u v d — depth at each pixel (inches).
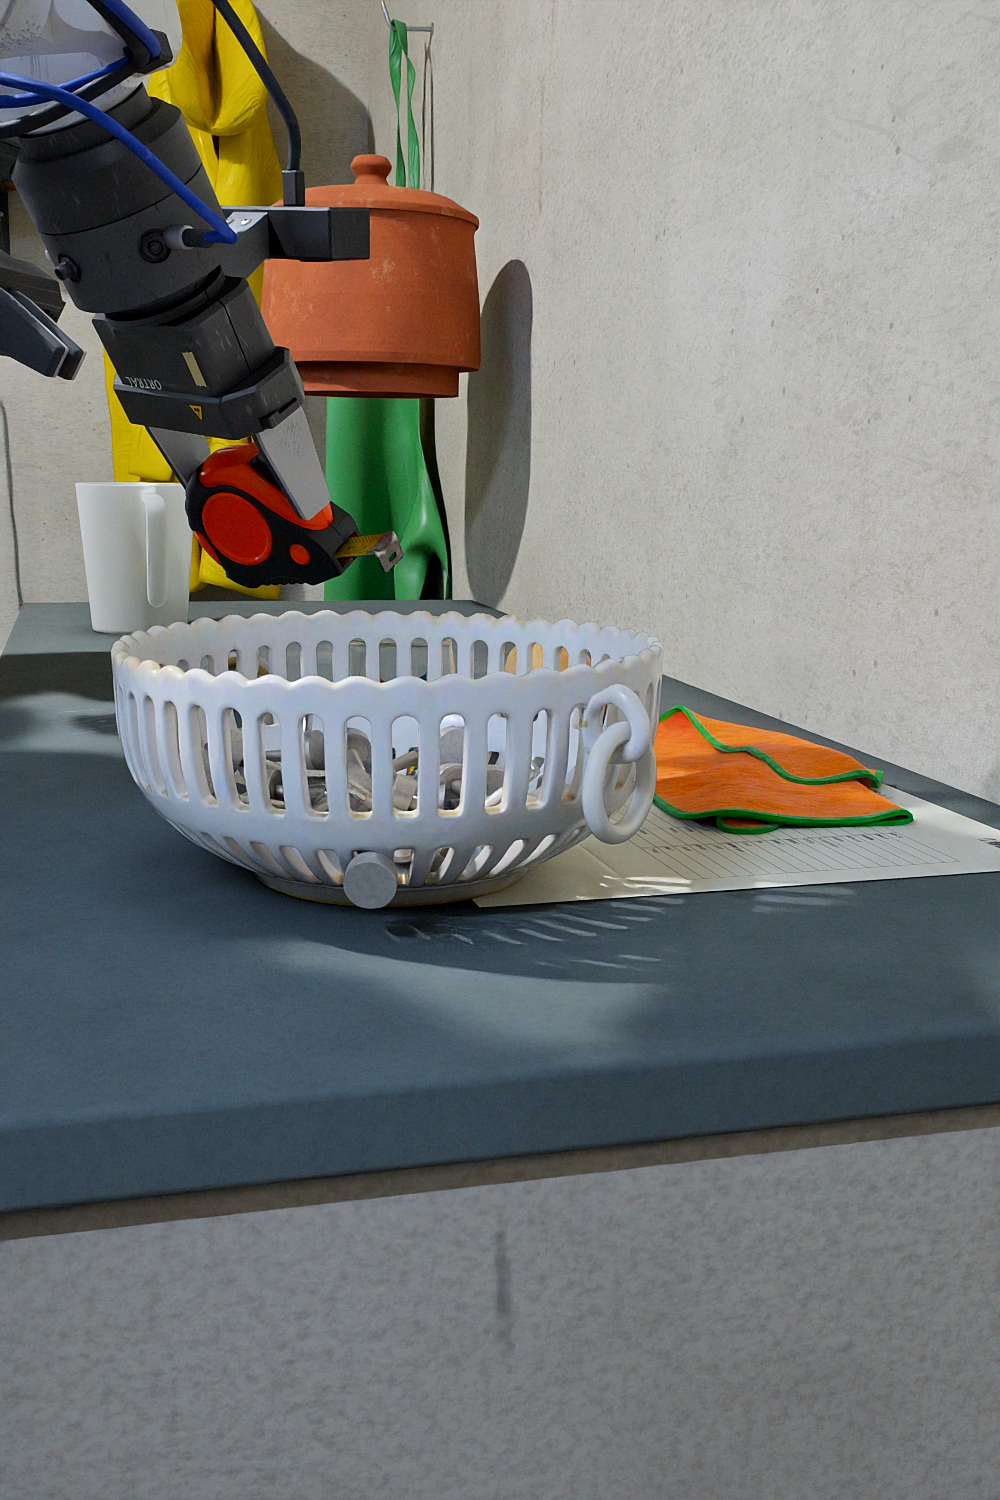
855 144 37.41
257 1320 17.84
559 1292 18.89
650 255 51.12
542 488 64.22
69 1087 16.97
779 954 22.05
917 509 35.20
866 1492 20.87
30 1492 17.50
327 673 49.53
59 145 26.70
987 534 32.49
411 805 23.59
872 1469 20.82
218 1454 18.06
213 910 23.64
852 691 38.53
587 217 57.31
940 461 34.18
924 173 34.41
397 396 69.80
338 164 99.62
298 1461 18.37
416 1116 17.43
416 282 61.35
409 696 20.89
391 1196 17.99
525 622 29.15
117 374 31.79
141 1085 17.07
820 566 39.98
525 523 66.91
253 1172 17.02
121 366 30.83
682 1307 19.43
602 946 22.26
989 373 32.21
